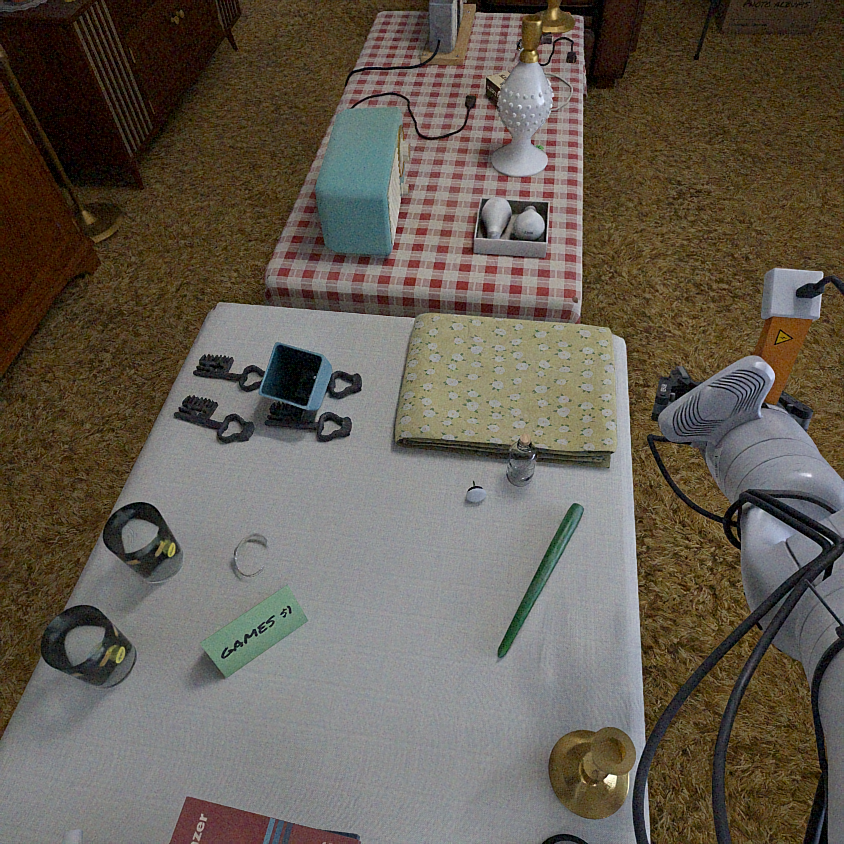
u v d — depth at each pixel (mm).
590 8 2848
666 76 3122
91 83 2310
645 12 3557
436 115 1590
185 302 2313
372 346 1137
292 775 742
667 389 608
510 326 1106
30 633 1619
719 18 3368
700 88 3045
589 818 702
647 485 1789
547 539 904
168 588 884
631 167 2691
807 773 1370
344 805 722
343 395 1065
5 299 2015
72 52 2228
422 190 1407
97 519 1806
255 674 811
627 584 861
